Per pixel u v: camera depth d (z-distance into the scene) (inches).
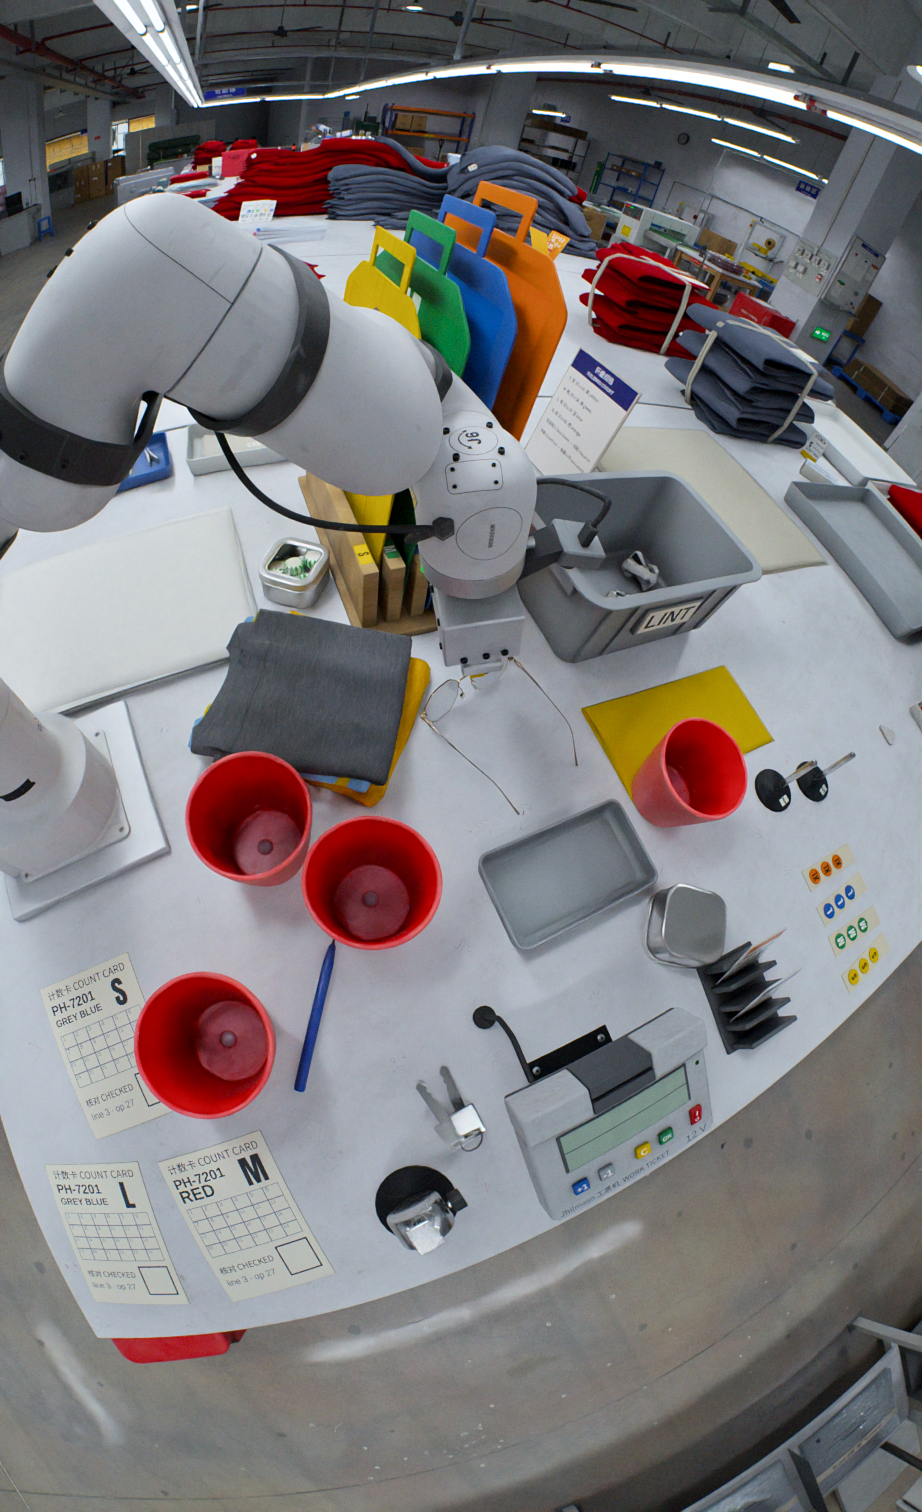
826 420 56.82
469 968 18.26
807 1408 24.80
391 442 8.73
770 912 21.47
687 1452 22.74
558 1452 23.78
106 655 20.39
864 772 26.73
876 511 43.94
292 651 21.06
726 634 29.24
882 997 57.08
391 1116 15.32
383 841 17.46
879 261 126.47
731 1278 37.65
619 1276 37.50
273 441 8.26
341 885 18.46
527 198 12.17
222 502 26.66
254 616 22.82
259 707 19.67
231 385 6.74
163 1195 12.20
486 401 15.85
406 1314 33.02
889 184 90.02
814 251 134.52
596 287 47.02
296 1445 20.75
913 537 42.44
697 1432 24.79
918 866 24.47
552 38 158.79
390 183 63.78
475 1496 18.78
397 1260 12.82
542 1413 27.38
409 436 8.83
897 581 38.78
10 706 11.91
